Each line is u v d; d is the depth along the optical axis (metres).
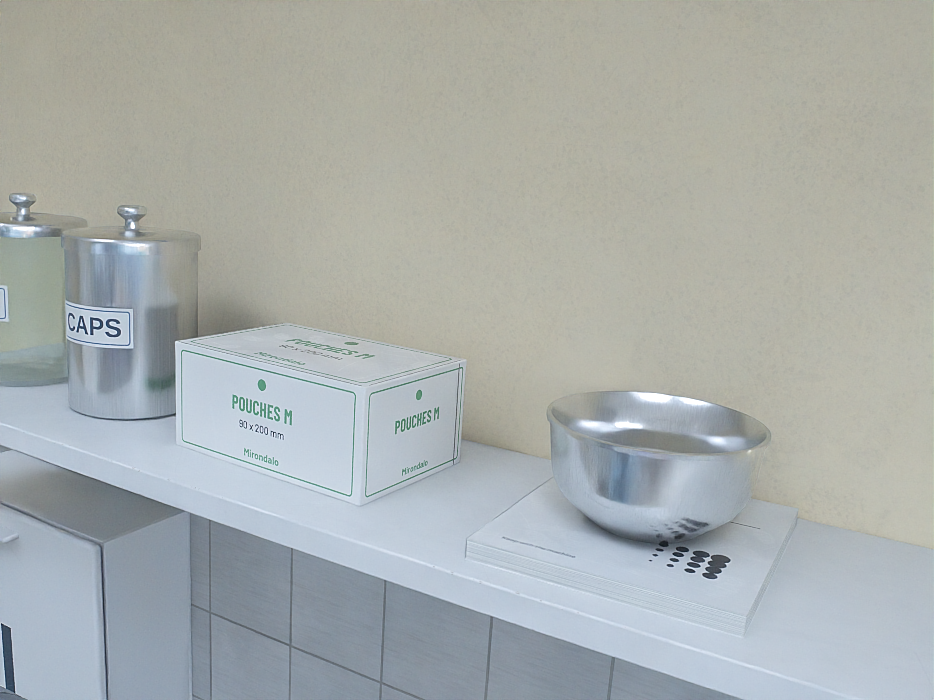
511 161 0.639
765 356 0.571
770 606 0.452
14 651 0.845
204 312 0.814
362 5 0.682
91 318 0.664
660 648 0.416
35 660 0.829
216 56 0.762
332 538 0.508
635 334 0.612
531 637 0.680
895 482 0.542
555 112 0.617
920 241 0.516
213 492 0.554
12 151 0.921
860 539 0.543
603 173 0.606
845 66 0.522
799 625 0.434
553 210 0.629
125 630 0.801
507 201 0.645
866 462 0.549
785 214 0.552
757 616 0.441
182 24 0.777
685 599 0.430
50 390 0.748
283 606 0.807
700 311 0.587
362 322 0.726
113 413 0.678
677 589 0.439
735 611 0.420
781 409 0.570
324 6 0.699
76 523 0.801
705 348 0.589
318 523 0.519
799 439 0.567
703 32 0.560
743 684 0.399
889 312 0.530
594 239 0.617
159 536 0.821
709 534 0.508
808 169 0.541
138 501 0.860
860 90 0.520
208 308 0.811
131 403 0.678
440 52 0.654
